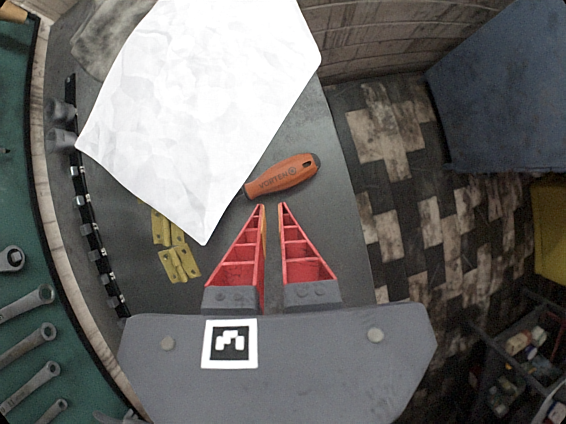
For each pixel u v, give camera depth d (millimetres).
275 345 72
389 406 51
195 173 231
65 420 128
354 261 238
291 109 223
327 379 61
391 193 1254
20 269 163
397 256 1296
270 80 218
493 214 1230
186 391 57
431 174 1227
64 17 211
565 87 300
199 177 231
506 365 1002
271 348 72
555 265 998
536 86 415
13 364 104
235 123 226
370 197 1263
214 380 61
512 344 935
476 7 468
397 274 1309
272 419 51
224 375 63
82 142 229
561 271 933
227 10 208
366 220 1279
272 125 223
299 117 223
